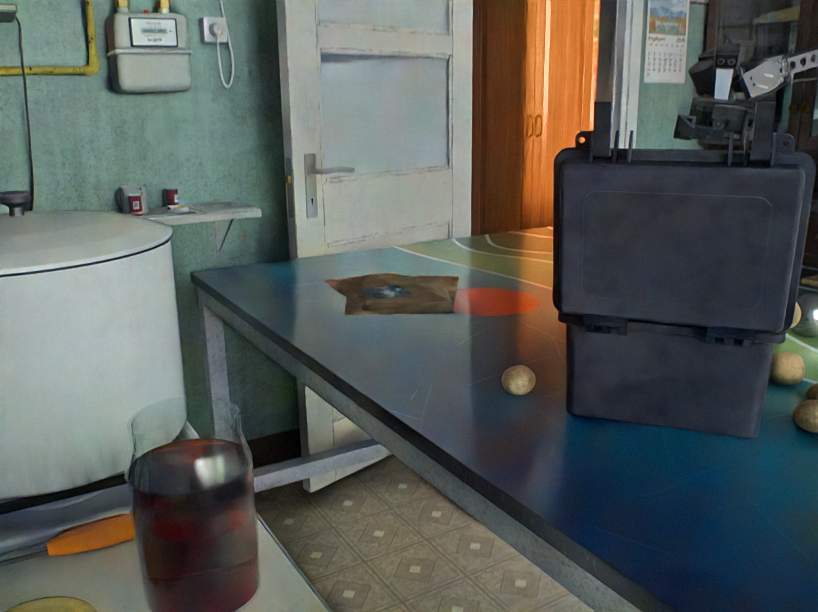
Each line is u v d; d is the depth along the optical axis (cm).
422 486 238.1
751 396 87.0
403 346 125.0
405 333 132.0
